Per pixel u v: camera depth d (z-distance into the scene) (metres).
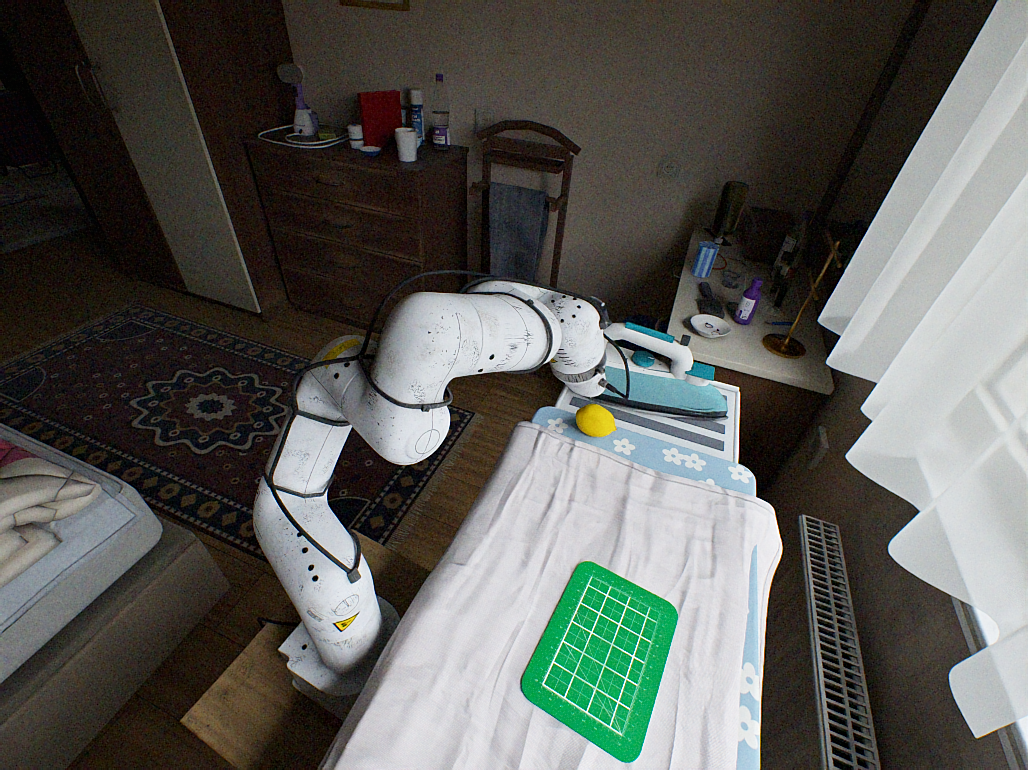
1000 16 0.596
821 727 0.640
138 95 1.913
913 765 0.596
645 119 1.850
